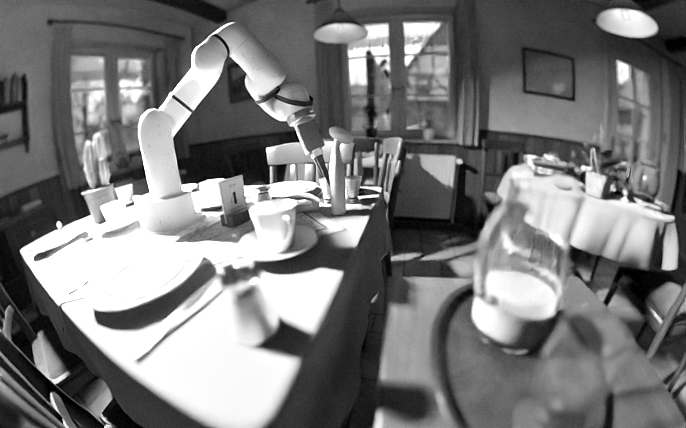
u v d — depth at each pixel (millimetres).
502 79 1774
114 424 306
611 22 576
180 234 484
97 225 631
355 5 1861
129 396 230
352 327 374
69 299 265
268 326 237
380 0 1787
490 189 2172
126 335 223
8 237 694
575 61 1441
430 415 190
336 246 435
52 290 279
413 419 189
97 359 231
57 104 1056
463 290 346
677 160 1105
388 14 1962
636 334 741
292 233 371
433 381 226
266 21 2110
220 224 567
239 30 451
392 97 2227
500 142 1795
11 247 716
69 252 434
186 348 218
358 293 431
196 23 2245
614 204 605
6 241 791
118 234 539
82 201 1495
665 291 441
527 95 1751
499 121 1926
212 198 680
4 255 768
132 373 181
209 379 186
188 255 385
